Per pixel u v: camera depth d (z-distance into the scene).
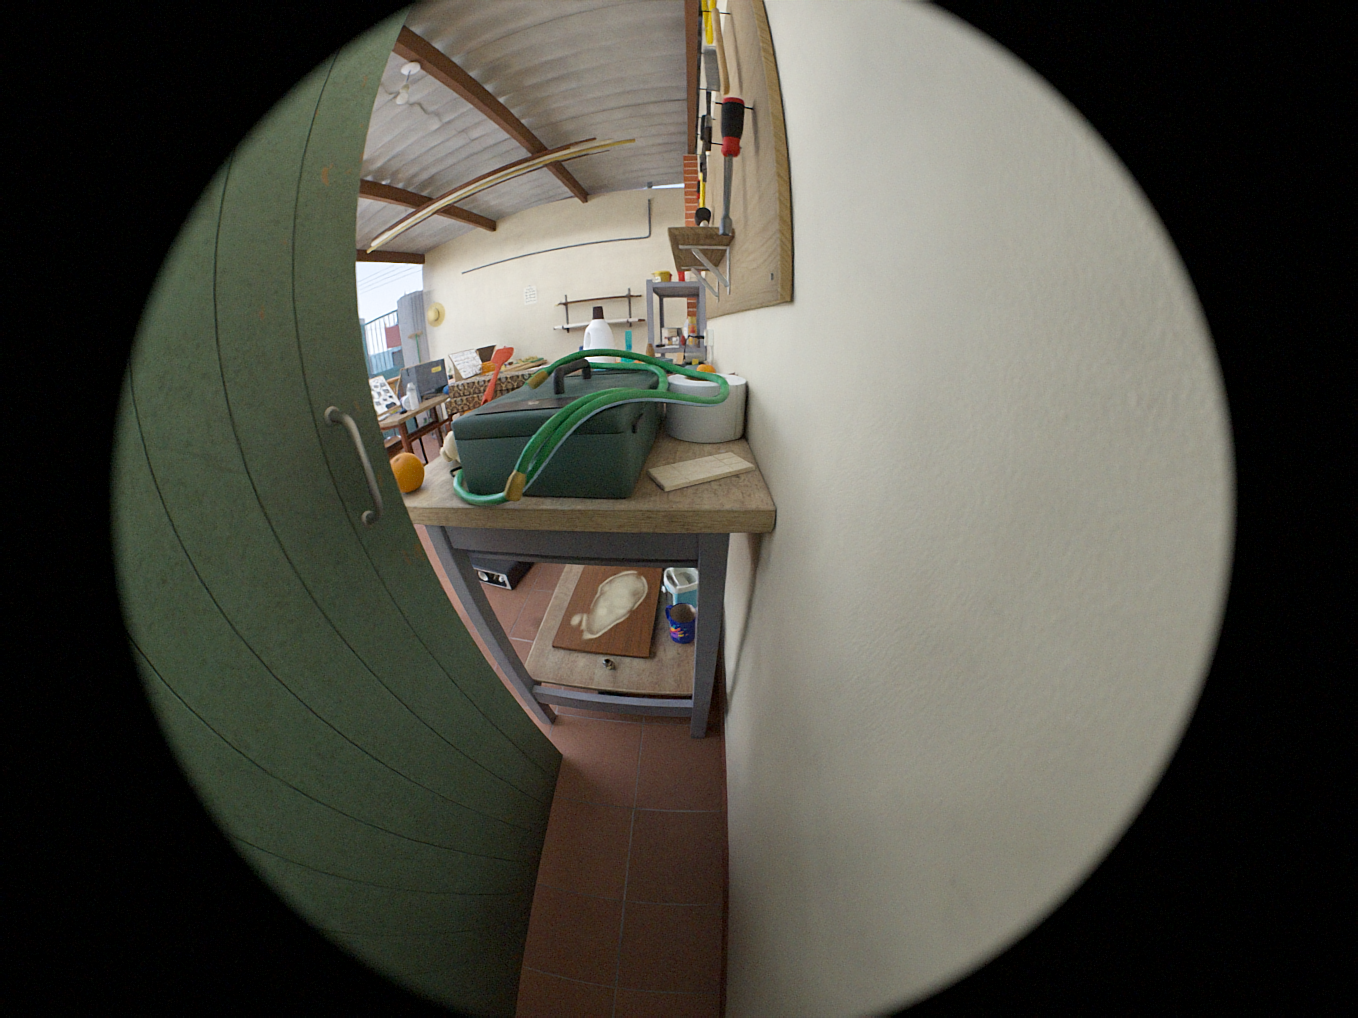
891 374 0.147
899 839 0.079
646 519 0.417
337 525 0.241
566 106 1.061
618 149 1.754
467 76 0.462
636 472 0.456
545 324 3.359
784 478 0.375
